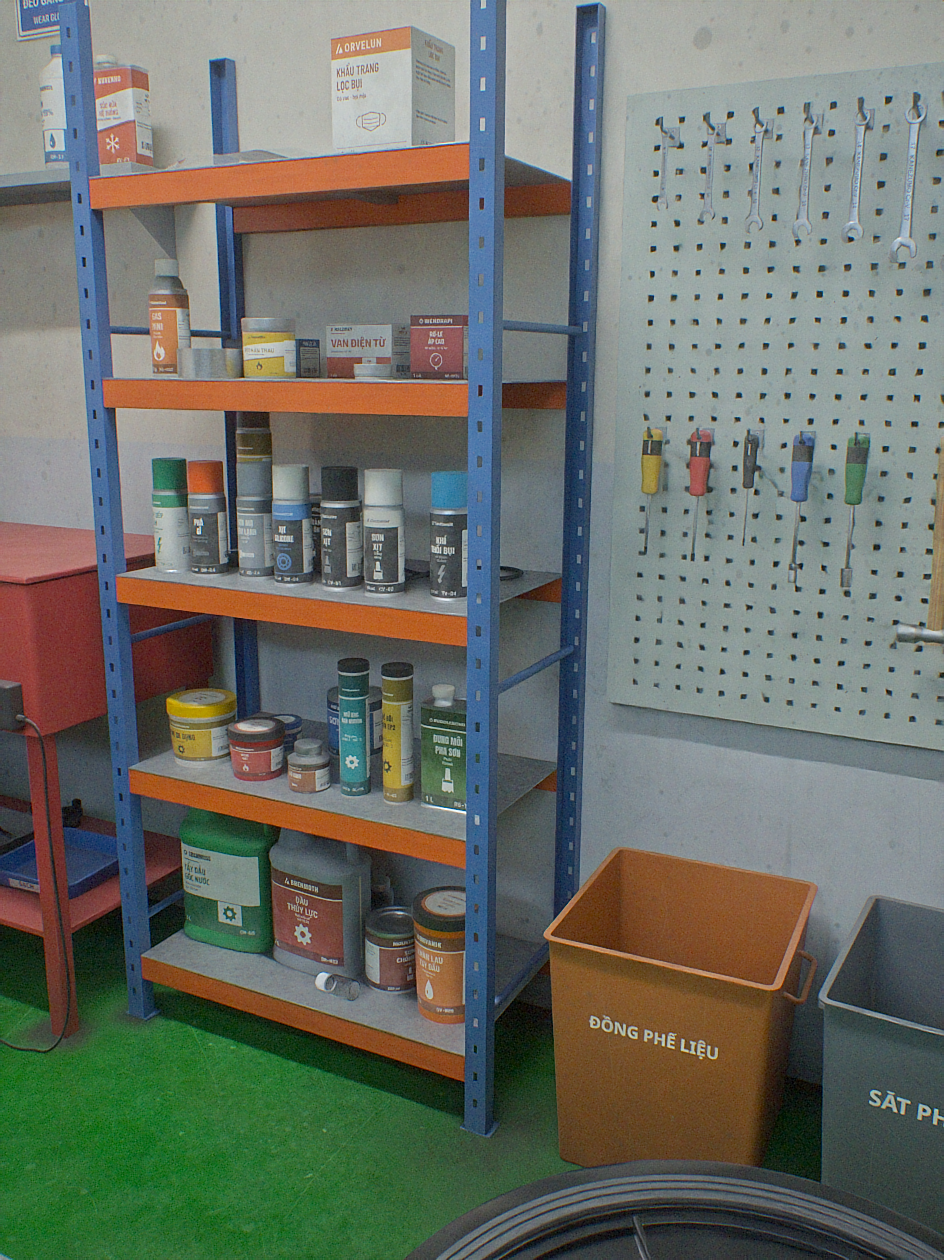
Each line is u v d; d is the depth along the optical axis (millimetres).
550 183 1866
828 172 1672
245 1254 1616
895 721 1786
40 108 2369
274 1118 1909
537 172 1762
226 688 2455
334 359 1971
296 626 2333
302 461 2244
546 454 2002
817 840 1916
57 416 2522
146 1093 1973
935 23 1599
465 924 1796
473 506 1638
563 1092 1773
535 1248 264
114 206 1832
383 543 1782
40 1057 2074
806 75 1688
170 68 2201
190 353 1843
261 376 1836
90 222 1859
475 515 1640
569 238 1904
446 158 1553
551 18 1844
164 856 2426
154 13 2193
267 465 1911
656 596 1927
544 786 2106
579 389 1945
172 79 2204
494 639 1683
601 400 1935
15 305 2514
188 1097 1963
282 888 2088
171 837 2524
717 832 1997
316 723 2336
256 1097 1964
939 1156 1515
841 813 1888
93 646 2068
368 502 1781
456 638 1700
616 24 1799
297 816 1913
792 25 1683
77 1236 1648
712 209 1758
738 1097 1640
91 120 1837
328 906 2039
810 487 1774
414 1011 1976
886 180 1638
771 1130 1858
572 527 2003
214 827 2167
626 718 2033
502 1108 1938
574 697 2073
